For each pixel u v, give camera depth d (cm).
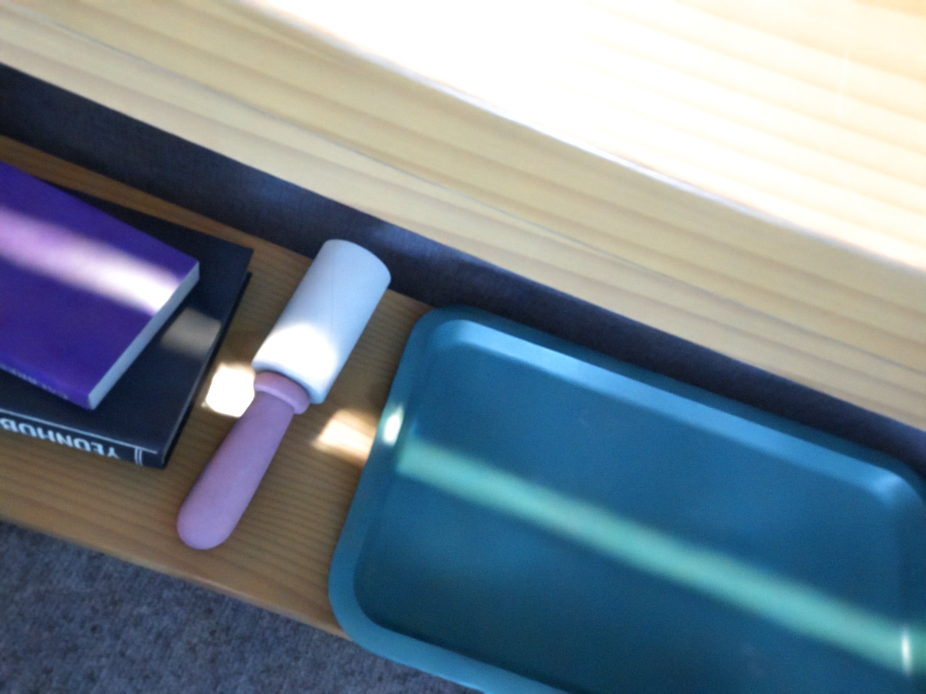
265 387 51.9
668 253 12.3
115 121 63.5
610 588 54.7
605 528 56.6
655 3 12.7
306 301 53.5
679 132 11.5
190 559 49.8
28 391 49.1
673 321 18.3
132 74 17.0
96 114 63.5
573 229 12.5
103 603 66.2
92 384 47.9
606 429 60.3
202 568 49.7
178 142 63.3
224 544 50.6
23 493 49.5
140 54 12.2
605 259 17.3
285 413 52.3
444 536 53.6
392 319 61.0
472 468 56.3
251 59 11.6
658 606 54.9
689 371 68.2
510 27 11.7
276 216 67.1
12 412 48.6
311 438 55.1
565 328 68.1
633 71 11.9
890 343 12.6
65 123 65.3
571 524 56.1
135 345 50.4
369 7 11.2
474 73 11.1
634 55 12.1
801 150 11.9
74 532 49.1
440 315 59.5
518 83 11.3
